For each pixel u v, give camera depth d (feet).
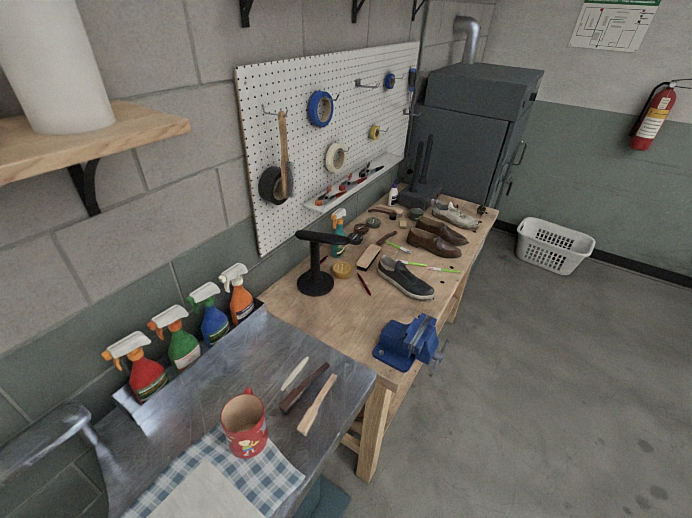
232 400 2.680
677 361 7.437
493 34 9.050
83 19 1.991
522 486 5.360
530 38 8.689
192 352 3.202
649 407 6.535
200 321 3.665
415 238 5.300
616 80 8.221
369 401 4.093
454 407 6.362
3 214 1.991
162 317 2.850
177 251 3.104
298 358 3.477
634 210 9.283
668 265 9.483
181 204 2.970
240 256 3.845
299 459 2.719
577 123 9.021
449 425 6.086
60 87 1.582
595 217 9.857
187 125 1.975
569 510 5.130
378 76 4.869
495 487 5.332
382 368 3.579
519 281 9.380
